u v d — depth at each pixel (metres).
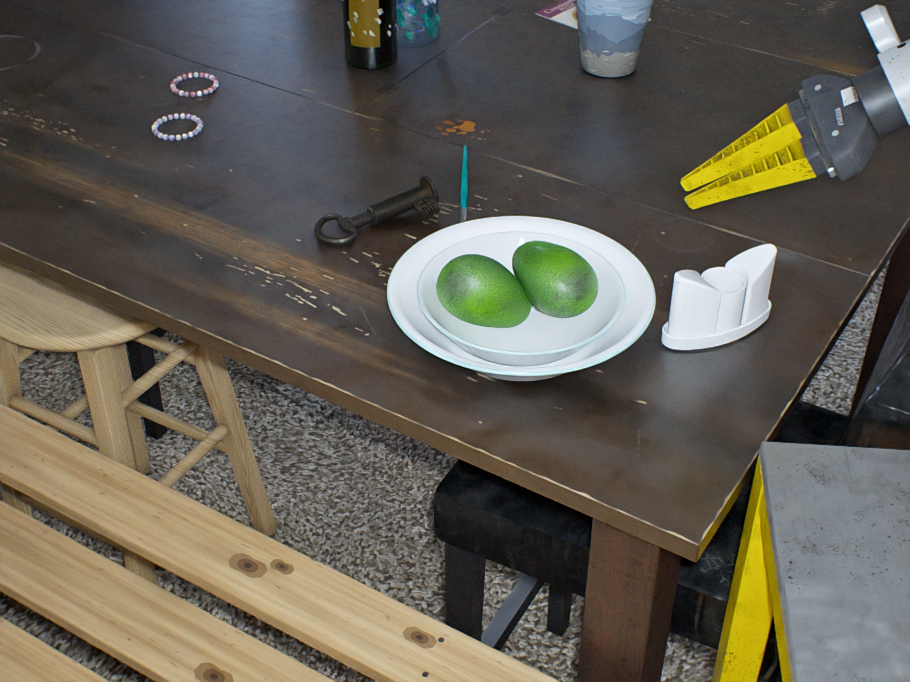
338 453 2.443
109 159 1.529
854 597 0.950
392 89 1.678
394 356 1.232
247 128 1.592
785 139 1.125
